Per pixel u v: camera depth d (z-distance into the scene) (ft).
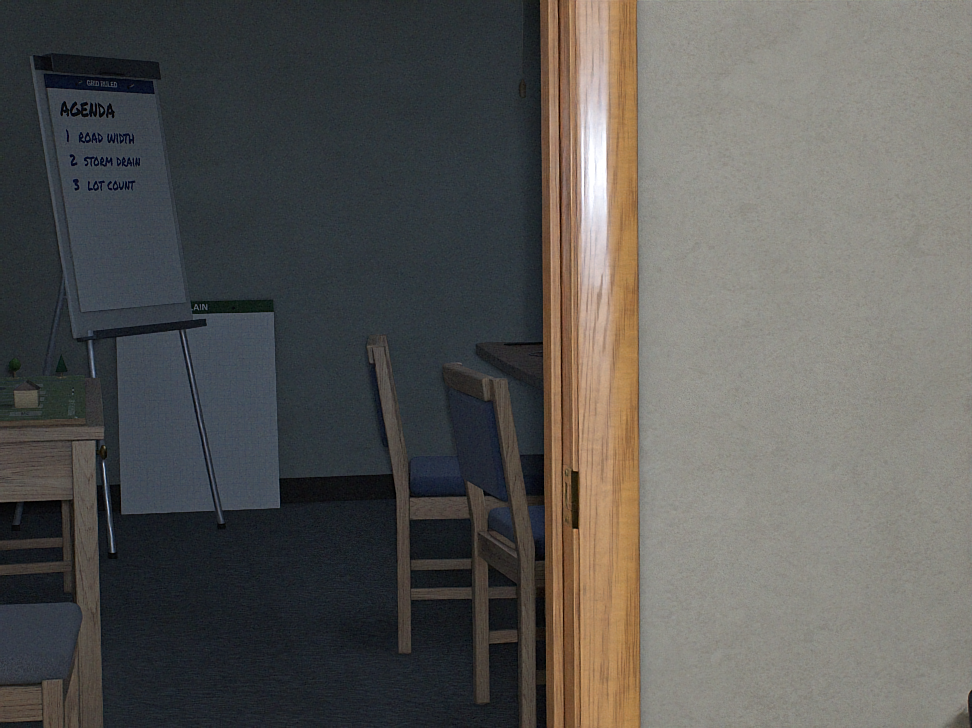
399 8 26.760
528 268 27.384
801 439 6.388
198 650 18.418
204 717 16.076
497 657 18.015
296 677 17.359
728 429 6.338
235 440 26.523
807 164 6.318
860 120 6.340
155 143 24.738
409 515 18.054
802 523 6.411
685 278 6.271
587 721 6.295
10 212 26.007
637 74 6.155
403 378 27.175
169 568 22.429
